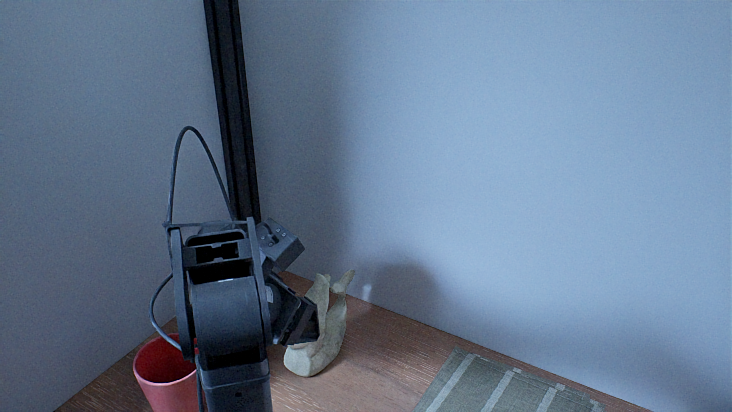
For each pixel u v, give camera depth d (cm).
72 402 107.2
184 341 58.7
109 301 109.6
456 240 109.5
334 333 114.4
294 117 116.1
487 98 95.4
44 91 90.1
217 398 63.2
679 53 79.8
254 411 65.4
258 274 61.8
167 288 120.5
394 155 108.4
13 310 94.8
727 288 89.4
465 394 107.0
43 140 91.8
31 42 86.7
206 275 73.5
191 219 121.2
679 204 87.8
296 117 115.8
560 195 96.1
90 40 94.0
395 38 98.9
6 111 86.3
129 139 104.4
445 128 101.2
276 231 96.3
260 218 132.0
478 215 105.1
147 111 106.0
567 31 85.4
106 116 99.6
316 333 107.1
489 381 109.3
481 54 92.9
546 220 99.1
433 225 110.6
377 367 112.8
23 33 85.5
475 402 105.6
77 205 99.4
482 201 103.5
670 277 92.9
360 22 100.8
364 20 100.3
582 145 91.1
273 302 97.7
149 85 105.0
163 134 110.1
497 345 114.9
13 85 86.2
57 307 101.1
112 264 108.1
